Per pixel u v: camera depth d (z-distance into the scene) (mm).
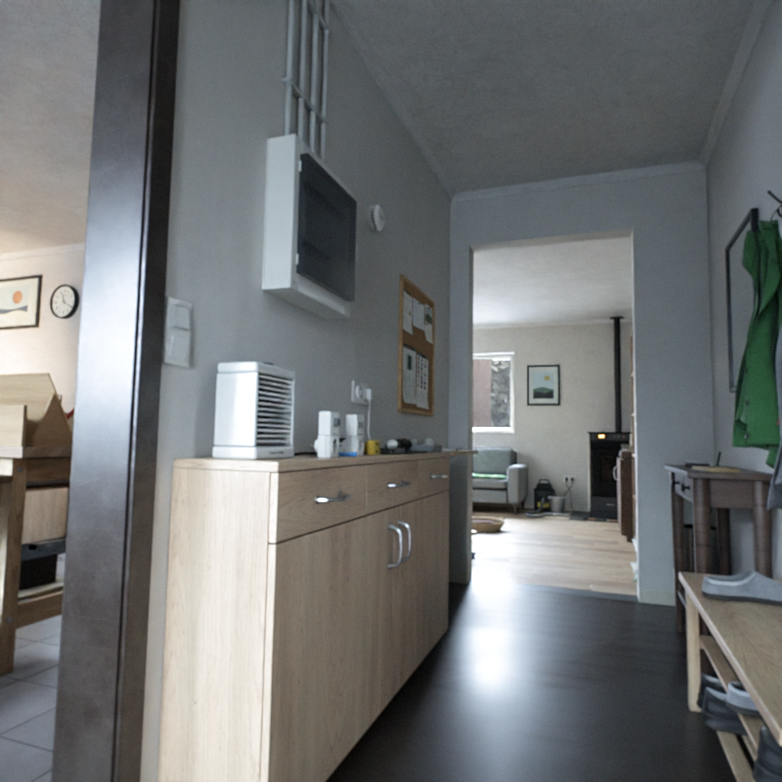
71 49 2440
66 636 1190
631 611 3059
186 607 1250
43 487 2338
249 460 1252
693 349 3258
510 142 3135
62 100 2815
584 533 5663
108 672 1145
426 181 3292
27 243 4949
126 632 1148
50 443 2200
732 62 2448
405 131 2935
